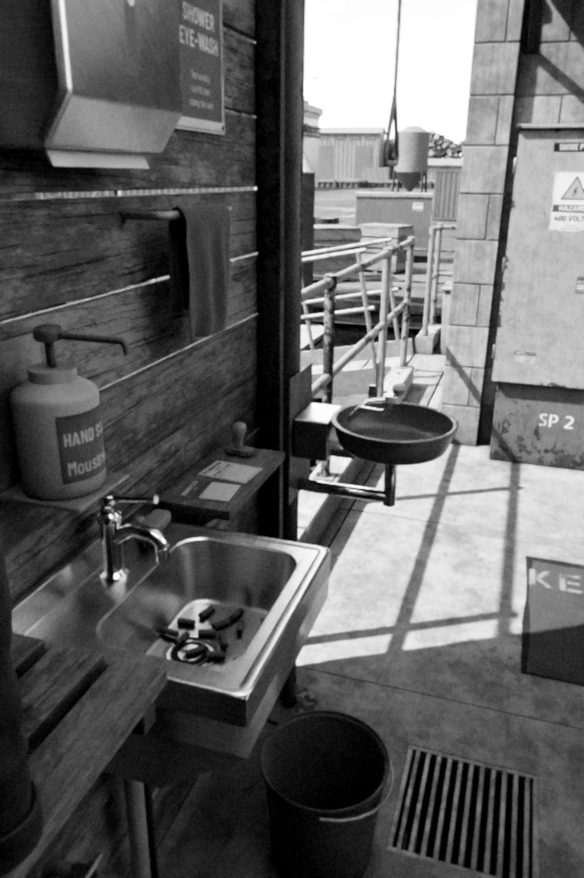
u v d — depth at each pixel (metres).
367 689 2.132
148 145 0.992
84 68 0.786
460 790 1.927
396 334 6.164
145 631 1.139
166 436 1.388
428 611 2.520
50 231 0.965
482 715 2.034
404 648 2.321
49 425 0.865
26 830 0.514
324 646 2.326
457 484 3.567
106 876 0.882
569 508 3.320
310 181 8.689
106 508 1.085
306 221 8.829
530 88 3.450
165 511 1.276
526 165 3.307
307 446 1.680
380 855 1.611
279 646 0.985
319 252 6.137
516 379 3.648
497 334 3.603
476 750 1.909
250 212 1.642
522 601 2.586
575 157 3.234
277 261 1.698
